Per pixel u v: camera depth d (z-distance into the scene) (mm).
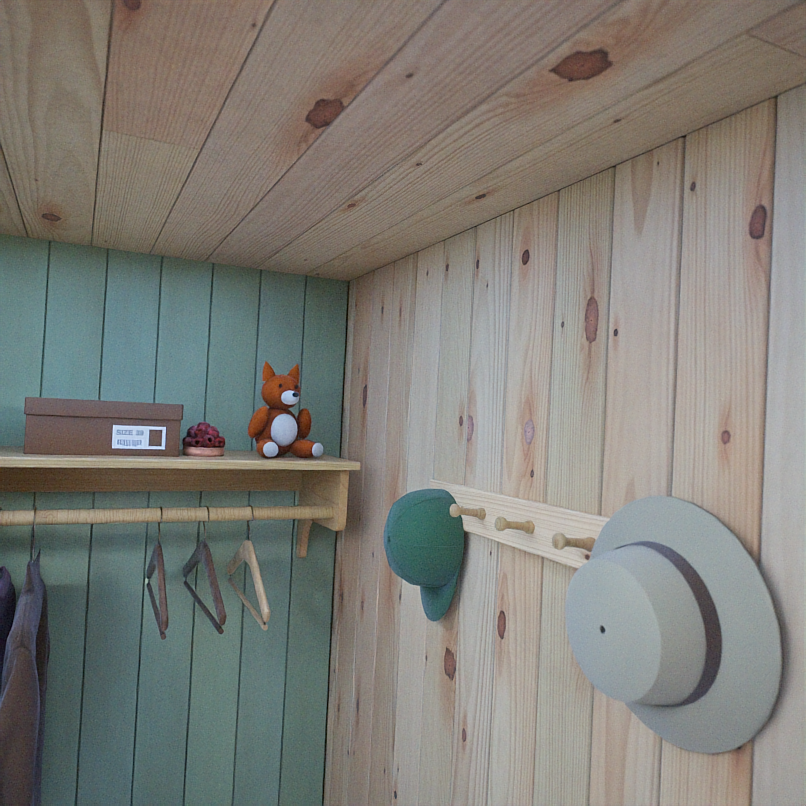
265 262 1827
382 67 774
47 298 1691
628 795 938
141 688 1784
